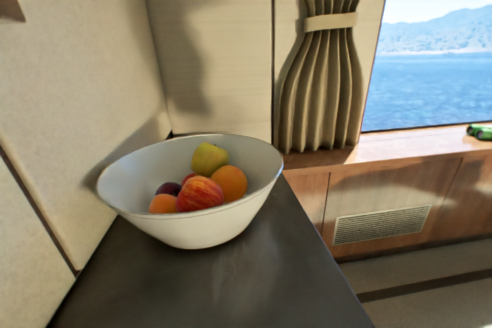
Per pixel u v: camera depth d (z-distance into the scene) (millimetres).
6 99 229
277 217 417
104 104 423
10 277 214
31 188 251
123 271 320
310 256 332
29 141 251
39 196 258
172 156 484
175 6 784
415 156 988
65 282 282
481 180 1144
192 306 271
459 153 1021
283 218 414
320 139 1103
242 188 401
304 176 952
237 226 321
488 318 1014
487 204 1239
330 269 311
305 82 929
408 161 993
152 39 806
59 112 302
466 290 1136
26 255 233
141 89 636
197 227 273
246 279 301
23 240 231
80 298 285
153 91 751
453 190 1143
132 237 382
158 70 845
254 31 858
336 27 841
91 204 351
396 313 1048
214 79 912
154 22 795
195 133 999
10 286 213
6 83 231
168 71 872
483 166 1100
